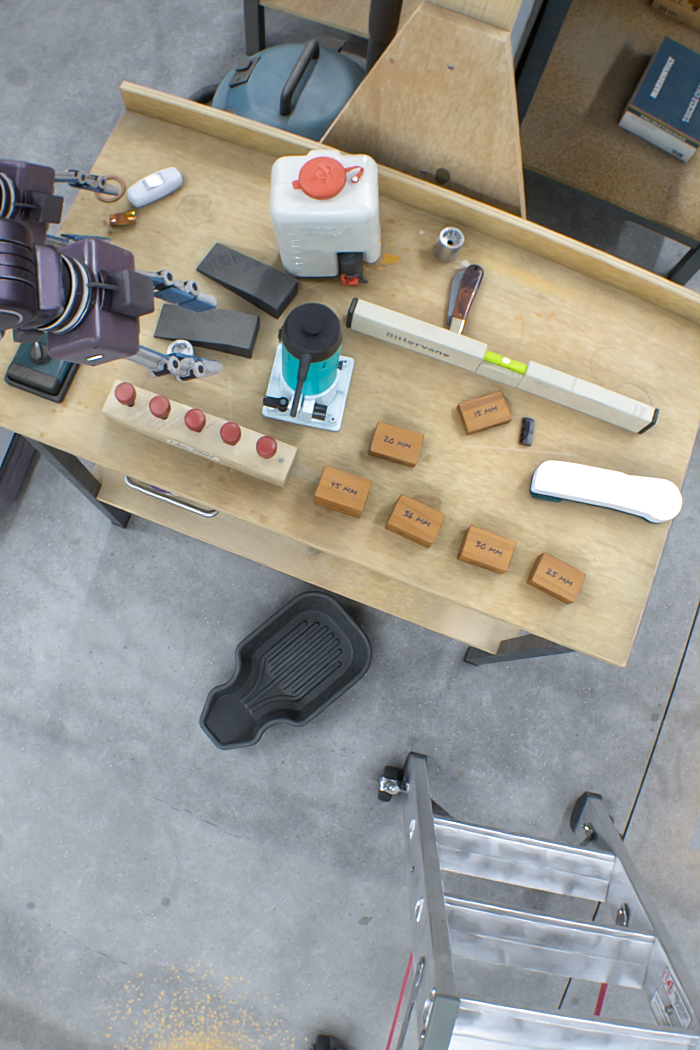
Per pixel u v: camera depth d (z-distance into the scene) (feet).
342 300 3.690
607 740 6.234
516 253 3.770
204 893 5.926
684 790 6.211
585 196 6.215
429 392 3.651
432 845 4.789
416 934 4.258
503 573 3.514
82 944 5.823
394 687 6.208
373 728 6.158
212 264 3.654
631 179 6.131
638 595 3.575
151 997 5.796
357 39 6.984
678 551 6.470
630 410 3.518
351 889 5.986
